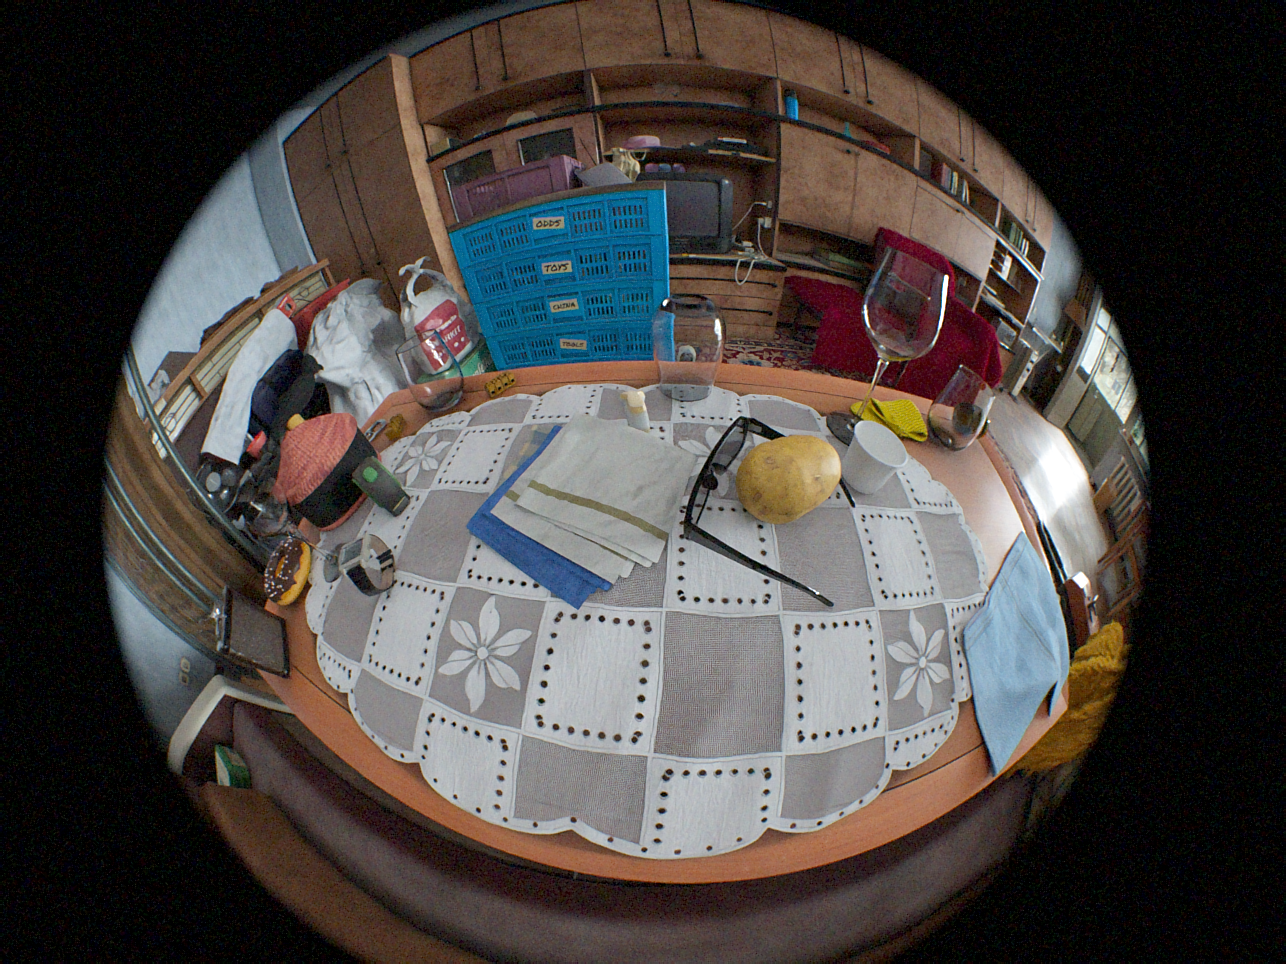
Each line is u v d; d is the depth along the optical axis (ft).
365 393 2.412
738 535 0.849
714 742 0.551
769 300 4.179
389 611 0.784
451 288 2.461
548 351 2.973
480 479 1.061
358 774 1.135
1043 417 3.681
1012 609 0.503
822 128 1.503
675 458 0.997
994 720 0.326
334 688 0.620
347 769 1.111
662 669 0.664
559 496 0.909
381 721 0.591
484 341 3.070
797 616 0.698
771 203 3.171
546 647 0.712
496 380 1.371
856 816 0.361
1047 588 0.443
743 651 0.668
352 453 0.990
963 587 0.631
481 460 1.114
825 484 0.713
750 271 3.808
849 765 0.456
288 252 2.121
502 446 1.172
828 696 0.567
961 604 0.593
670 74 1.358
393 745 0.547
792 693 0.589
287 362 2.241
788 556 0.804
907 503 0.839
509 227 1.857
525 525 0.869
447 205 3.094
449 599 0.808
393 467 1.183
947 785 0.295
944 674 0.499
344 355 2.029
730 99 1.858
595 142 2.469
